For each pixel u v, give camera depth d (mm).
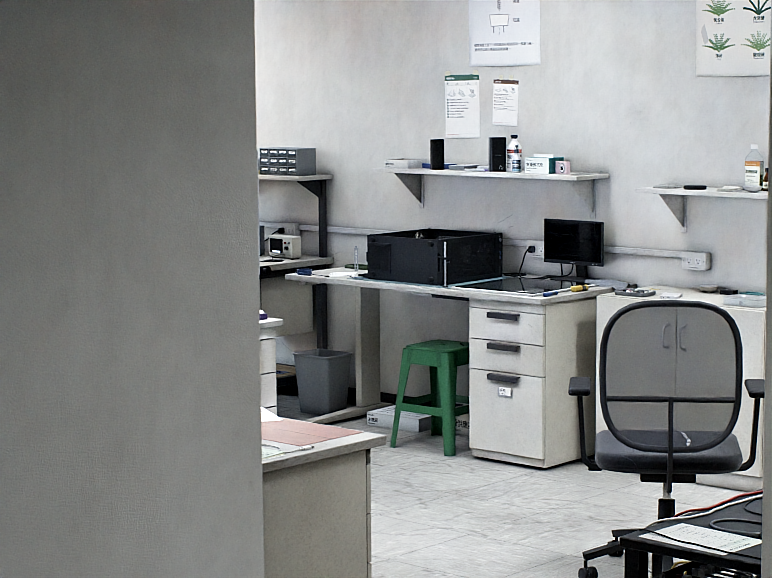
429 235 8588
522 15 8317
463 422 8435
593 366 7874
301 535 4571
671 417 5694
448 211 8732
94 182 1667
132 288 1710
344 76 9104
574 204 8227
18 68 1594
